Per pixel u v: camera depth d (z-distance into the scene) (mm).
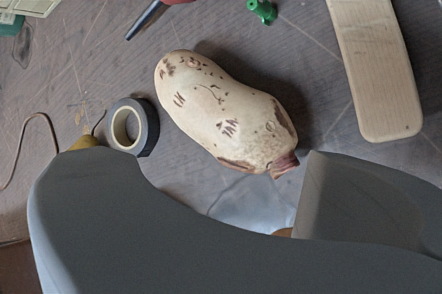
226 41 302
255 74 292
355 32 210
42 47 451
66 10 418
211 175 321
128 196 60
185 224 53
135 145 341
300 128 277
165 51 337
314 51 265
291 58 275
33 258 421
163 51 338
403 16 225
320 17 259
